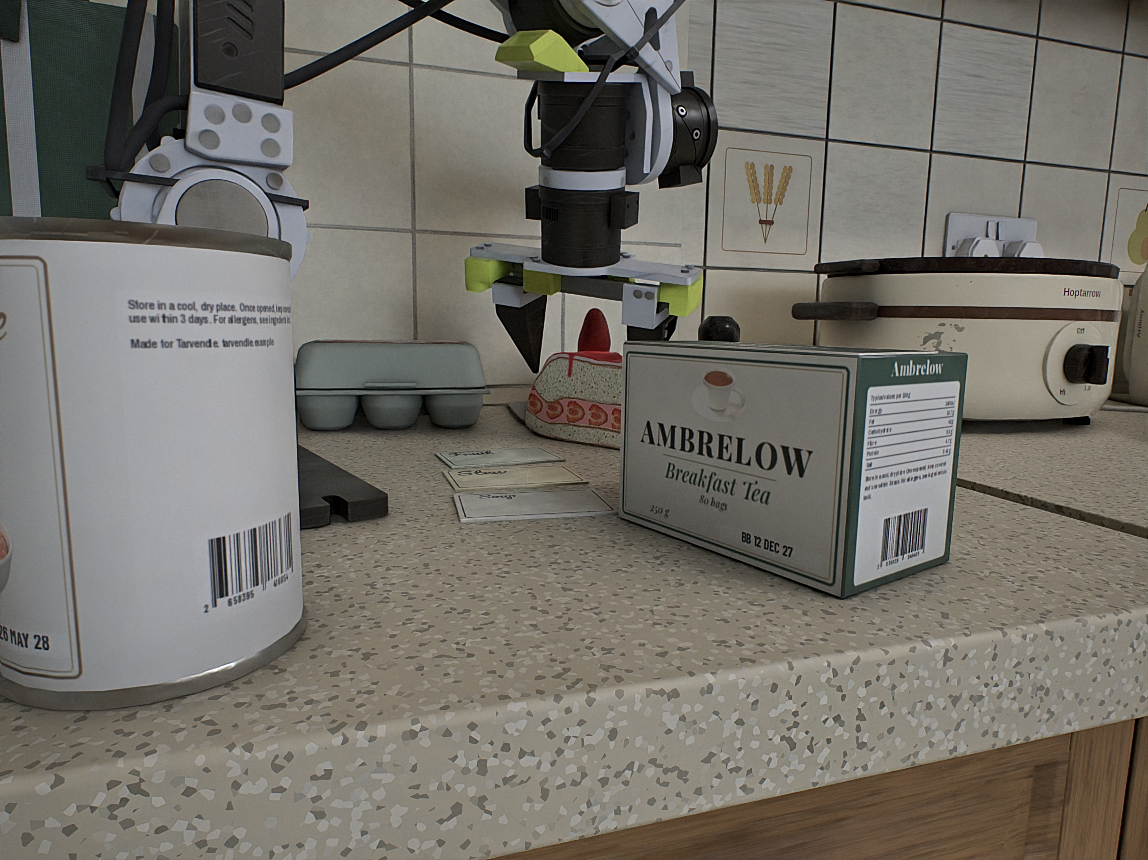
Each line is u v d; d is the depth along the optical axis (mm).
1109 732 300
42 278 152
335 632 209
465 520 323
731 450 275
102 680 166
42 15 432
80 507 160
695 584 252
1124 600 244
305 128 669
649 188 781
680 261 805
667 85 446
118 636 165
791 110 821
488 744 170
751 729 193
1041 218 956
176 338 163
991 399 604
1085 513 364
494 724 170
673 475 302
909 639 211
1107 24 945
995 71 900
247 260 175
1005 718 223
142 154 458
